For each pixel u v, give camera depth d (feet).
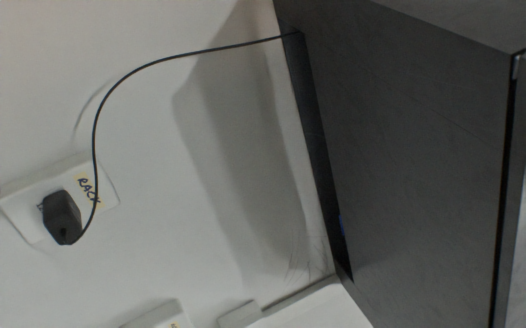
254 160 2.163
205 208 2.196
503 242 1.085
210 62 1.845
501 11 0.943
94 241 2.057
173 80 1.825
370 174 1.638
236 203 2.251
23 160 1.759
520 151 0.904
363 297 2.440
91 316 2.263
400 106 1.242
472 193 1.101
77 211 1.751
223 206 2.230
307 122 2.148
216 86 1.906
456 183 1.147
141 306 2.353
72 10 1.567
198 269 2.372
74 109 1.736
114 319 2.329
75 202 1.802
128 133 1.864
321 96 1.758
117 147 1.876
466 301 1.365
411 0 1.096
